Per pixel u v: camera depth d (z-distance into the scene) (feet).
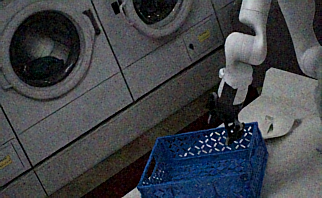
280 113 8.234
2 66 12.458
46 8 12.598
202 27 14.567
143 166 13.512
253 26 6.133
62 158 13.687
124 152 14.144
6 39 12.356
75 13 12.903
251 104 8.602
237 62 6.307
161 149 7.867
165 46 14.231
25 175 13.388
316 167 7.207
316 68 6.731
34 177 13.478
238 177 6.837
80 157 13.883
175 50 14.373
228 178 6.870
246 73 6.290
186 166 7.939
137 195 7.843
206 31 14.639
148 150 13.914
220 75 6.685
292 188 7.065
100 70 13.607
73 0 12.980
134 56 13.911
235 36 6.097
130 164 13.716
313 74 6.809
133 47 13.852
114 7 13.422
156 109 14.512
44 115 13.236
